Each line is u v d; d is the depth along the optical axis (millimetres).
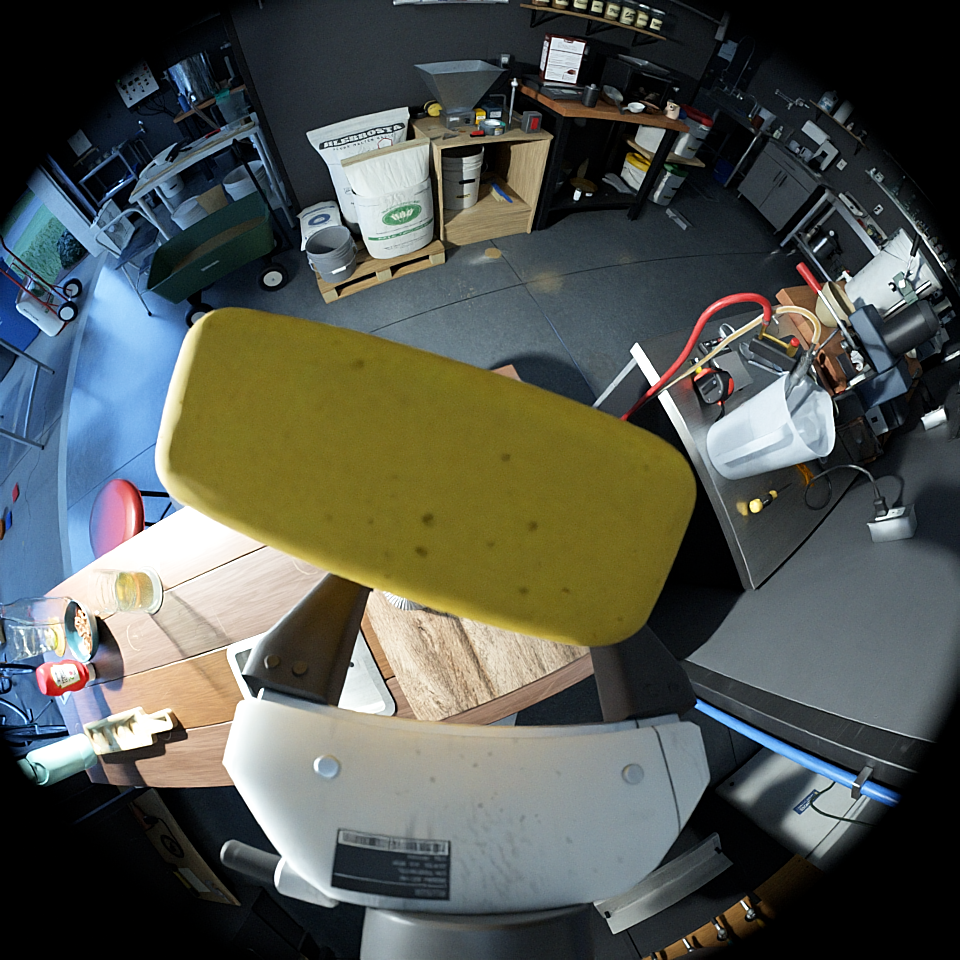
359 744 62
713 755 1202
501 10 659
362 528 58
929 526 266
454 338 1655
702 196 2234
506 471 57
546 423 58
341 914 871
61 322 1635
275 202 1602
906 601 220
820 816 511
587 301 1755
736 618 549
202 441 56
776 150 1523
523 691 472
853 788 106
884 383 423
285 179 1294
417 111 1182
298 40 575
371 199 1208
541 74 977
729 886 462
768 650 394
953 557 174
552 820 50
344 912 880
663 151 1340
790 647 360
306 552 60
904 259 462
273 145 1063
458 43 834
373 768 57
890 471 527
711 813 896
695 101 1797
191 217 1367
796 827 555
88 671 388
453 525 58
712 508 676
